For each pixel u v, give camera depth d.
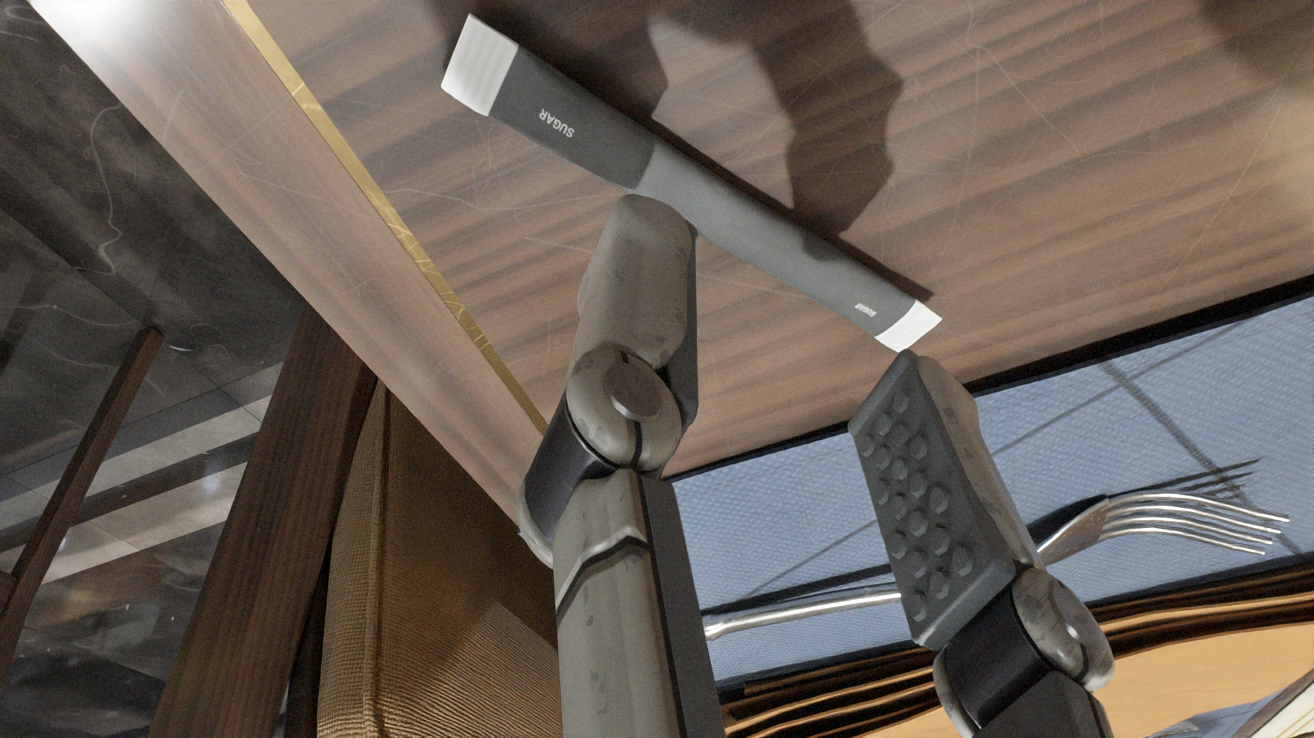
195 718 0.247
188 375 1.313
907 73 0.115
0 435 1.393
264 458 0.304
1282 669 0.293
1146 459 0.203
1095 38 0.113
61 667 2.185
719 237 0.128
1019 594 0.078
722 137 0.121
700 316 0.151
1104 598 0.275
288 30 0.103
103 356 1.263
